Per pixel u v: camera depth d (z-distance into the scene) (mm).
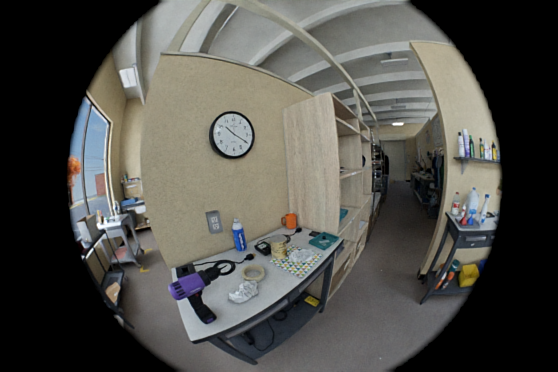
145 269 999
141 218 2223
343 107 884
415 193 3378
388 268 1168
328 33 1405
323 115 752
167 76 381
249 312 303
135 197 2043
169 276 1106
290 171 1014
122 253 835
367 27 952
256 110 828
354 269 1373
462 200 439
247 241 822
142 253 1322
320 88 3841
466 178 395
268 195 937
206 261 570
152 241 1830
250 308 322
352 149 1196
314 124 809
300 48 1956
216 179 679
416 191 3413
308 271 515
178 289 196
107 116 719
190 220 573
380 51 1361
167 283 965
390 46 1138
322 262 570
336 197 776
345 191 1311
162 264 1289
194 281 244
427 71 455
